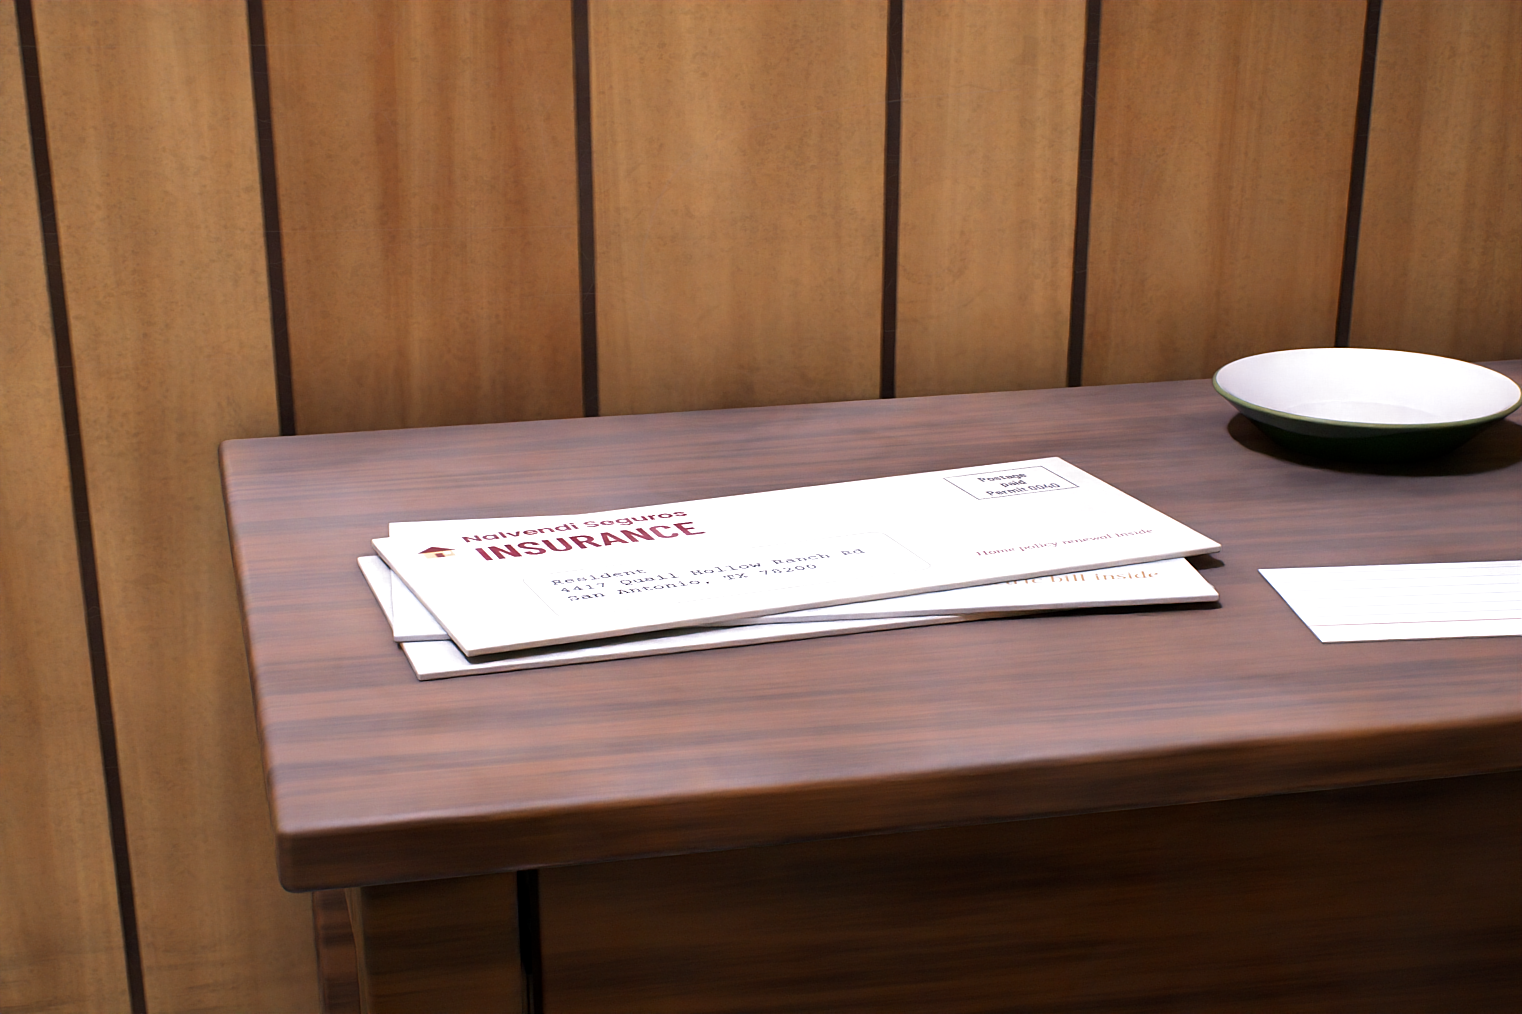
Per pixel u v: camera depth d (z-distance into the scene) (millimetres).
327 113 901
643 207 941
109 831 991
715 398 978
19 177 885
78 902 1000
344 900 959
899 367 990
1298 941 721
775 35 927
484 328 945
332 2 886
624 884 663
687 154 937
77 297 906
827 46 933
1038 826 686
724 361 972
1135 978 713
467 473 886
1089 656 719
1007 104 958
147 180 896
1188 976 717
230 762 991
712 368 972
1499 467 893
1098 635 735
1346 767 675
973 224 974
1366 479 880
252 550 807
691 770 643
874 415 957
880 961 691
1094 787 659
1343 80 985
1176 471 888
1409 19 981
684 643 721
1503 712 681
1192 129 979
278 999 1038
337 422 947
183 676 973
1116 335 1006
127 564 950
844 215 960
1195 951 714
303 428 945
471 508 848
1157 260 997
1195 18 961
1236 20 965
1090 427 941
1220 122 980
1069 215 981
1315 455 898
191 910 1013
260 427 941
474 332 945
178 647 967
